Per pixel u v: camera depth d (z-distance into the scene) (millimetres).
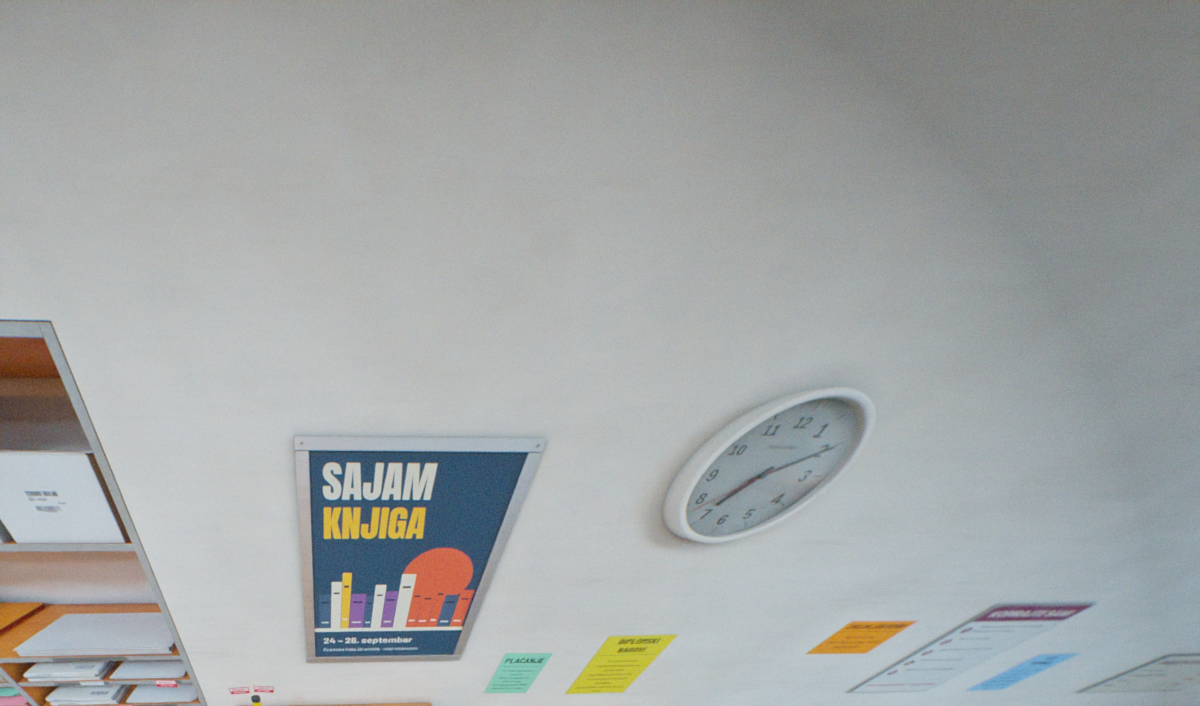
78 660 1037
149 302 516
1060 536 871
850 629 1079
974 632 1104
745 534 789
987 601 1019
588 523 794
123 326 533
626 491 745
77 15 365
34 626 1197
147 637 1081
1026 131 441
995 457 726
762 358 593
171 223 464
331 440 644
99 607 1339
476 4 369
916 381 626
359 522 764
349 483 705
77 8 362
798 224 488
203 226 467
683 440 679
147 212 457
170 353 557
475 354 574
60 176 435
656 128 428
